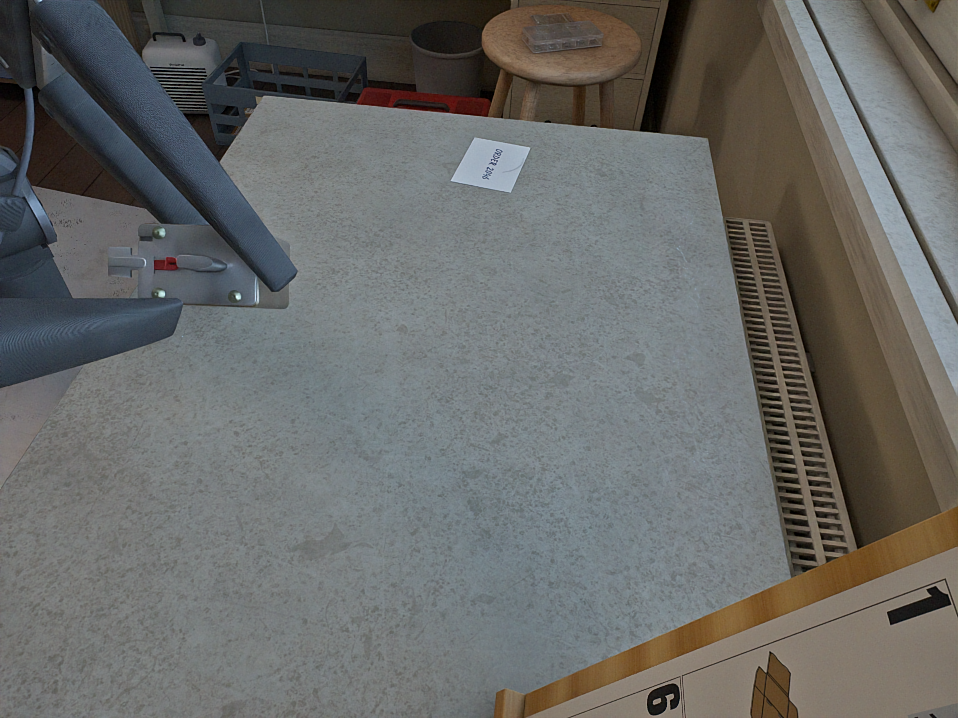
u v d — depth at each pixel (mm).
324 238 779
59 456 577
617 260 773
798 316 889
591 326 702
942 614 245
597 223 816
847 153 720
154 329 216
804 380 749
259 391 630
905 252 610
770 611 309
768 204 1051
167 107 230
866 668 260
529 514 557
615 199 849
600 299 729
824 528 647
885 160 713
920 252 611
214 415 611
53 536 530
